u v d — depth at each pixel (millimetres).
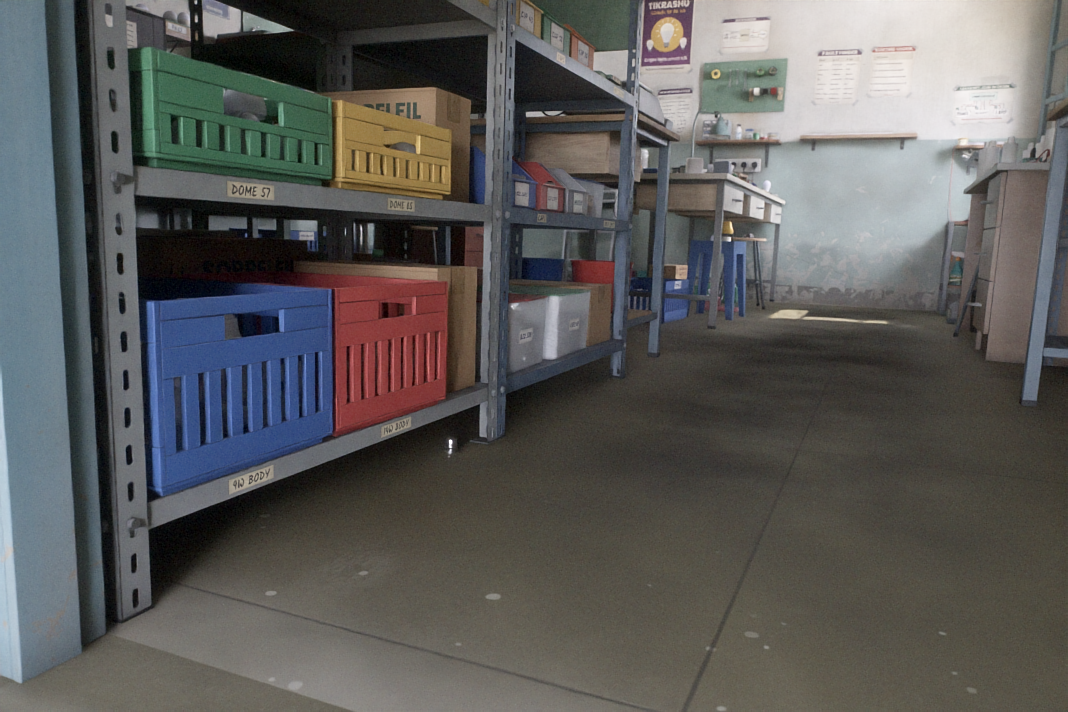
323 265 1558
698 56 6155
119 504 832
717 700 740
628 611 912
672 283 4207
